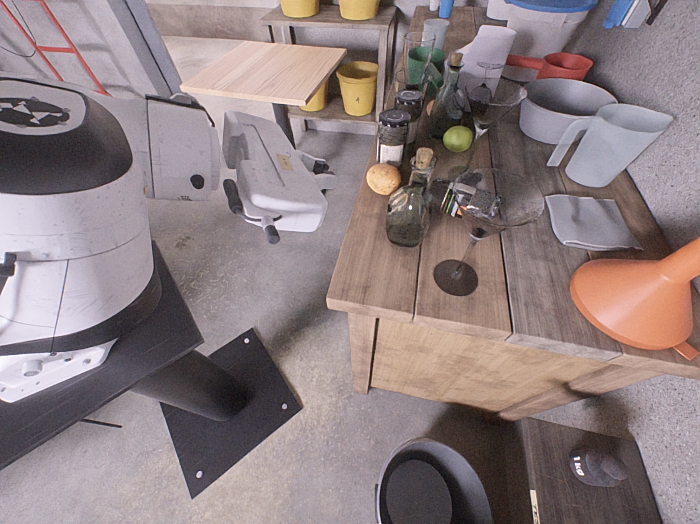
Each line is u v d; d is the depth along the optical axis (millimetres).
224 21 3747
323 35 1894
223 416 1067
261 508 970
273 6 3504
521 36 890
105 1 2023
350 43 1896
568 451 539
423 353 711
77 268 179
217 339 1333
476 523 806
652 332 408
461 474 877
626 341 425
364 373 921
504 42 709
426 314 466
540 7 809
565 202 597
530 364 624
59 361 513
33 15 2213
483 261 527
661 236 553
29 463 1064
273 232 239
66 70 2525
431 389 952
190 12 3752
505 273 514
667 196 568
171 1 3702
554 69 794
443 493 974
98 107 191
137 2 2132
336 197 1914
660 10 661
